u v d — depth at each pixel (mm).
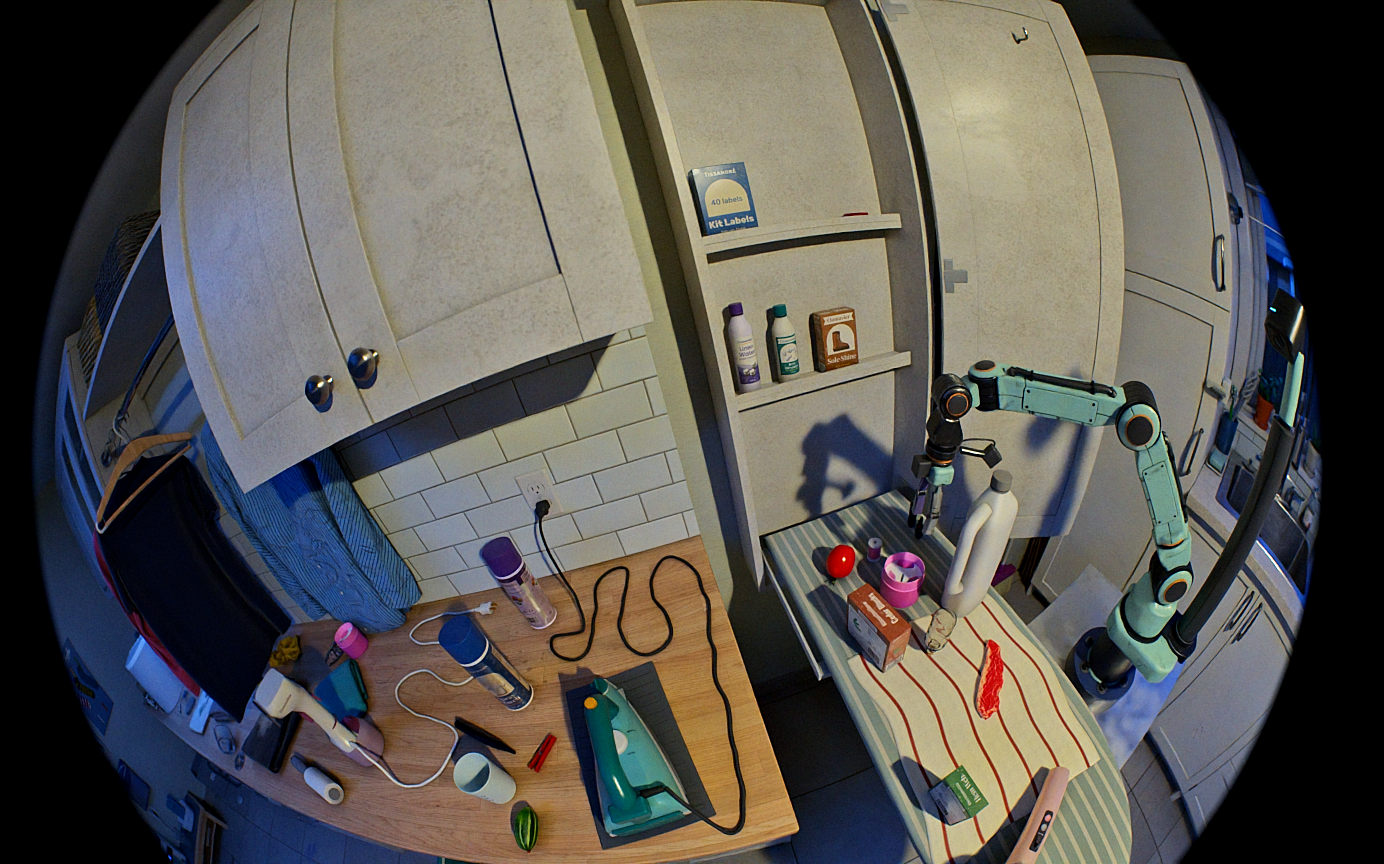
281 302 266
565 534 853
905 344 716
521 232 311
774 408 787
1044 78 229
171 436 405
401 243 288
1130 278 503
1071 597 531
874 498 868
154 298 231
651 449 790
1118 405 249
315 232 247
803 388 709
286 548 660
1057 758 259
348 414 345
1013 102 300
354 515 649
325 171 218
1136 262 457
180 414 487
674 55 440
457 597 892
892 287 689
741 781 423
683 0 372
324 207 238
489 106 243
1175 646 194
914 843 274
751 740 481
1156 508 233
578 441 756
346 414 344
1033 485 659
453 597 895
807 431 825
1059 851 135
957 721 395
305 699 400
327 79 158
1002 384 369
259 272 245
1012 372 356
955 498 756
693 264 540
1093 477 850
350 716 503
